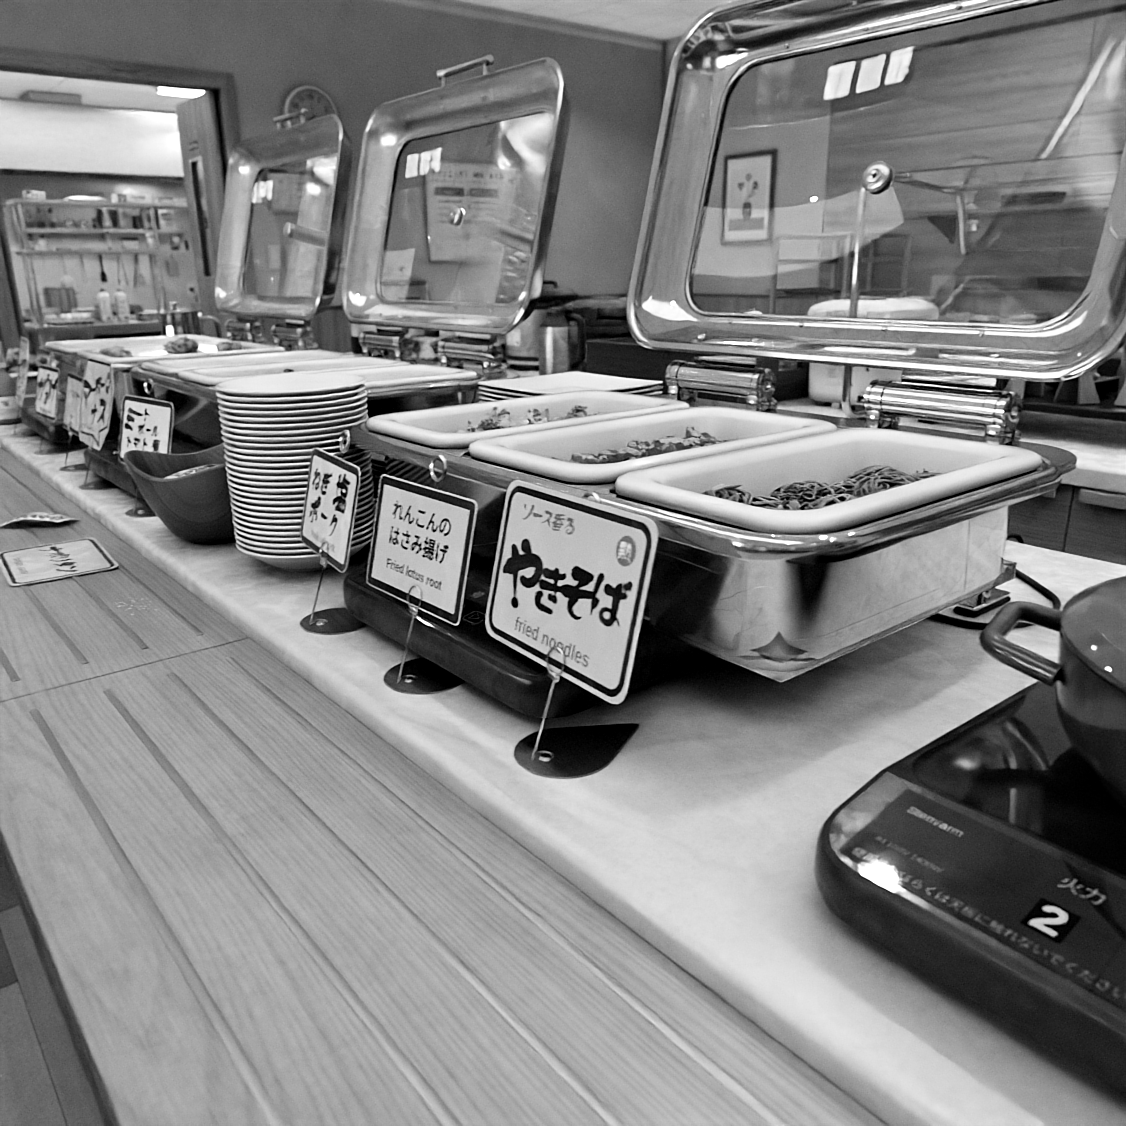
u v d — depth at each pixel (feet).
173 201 22.374
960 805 1.472
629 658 1.741
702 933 1.457
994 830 1.411
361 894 1.659
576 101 19.488
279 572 3.216
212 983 1.457
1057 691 1.568
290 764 2.098
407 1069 1.289
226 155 15.445
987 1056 1.224
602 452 2.723
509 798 1.836
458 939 1.545
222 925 1.586
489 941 1.539
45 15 13.390
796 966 1.385
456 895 1.653
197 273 17.260
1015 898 1.292
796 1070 1.286
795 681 2.325
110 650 2.742
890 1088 1.195
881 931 1.352
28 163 24.321
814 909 1.507
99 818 1.891
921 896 1.322
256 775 2.054
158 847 1.803
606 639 1.798
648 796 1.833
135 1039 1.353
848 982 1.353
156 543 3.579
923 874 1.357
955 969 1.263
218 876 1.714
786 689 2.283
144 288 29.644
